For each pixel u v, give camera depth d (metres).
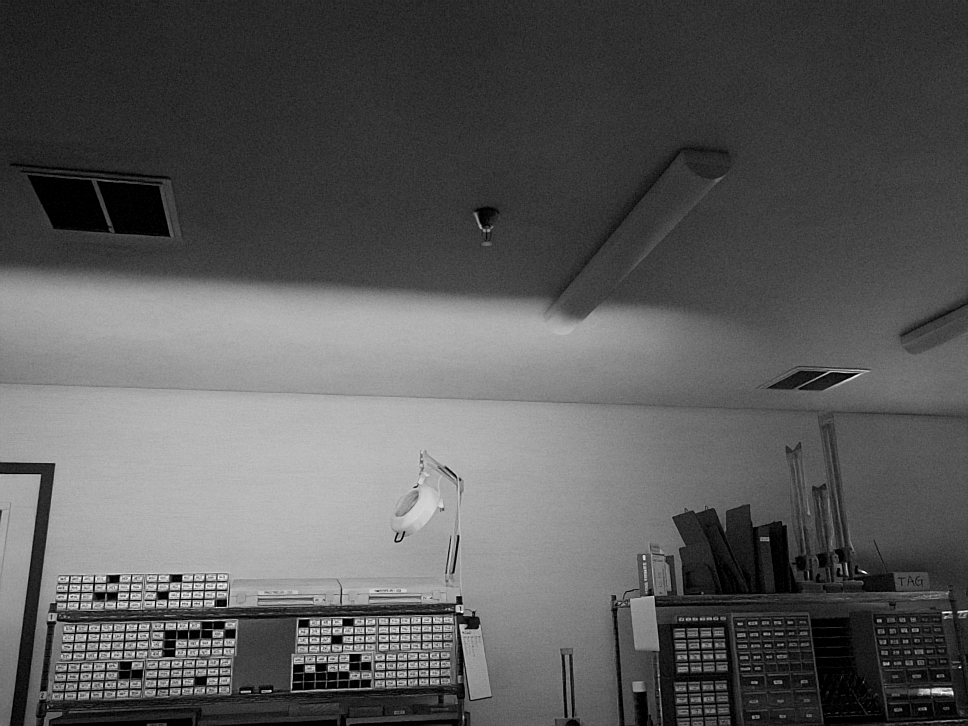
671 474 4.691
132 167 2.287
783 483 4.825
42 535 3.910
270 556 4.111
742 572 4.004
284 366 3.936
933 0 1.765
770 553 4.052
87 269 2.886
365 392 4.375
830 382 4.398
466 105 2.063
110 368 3.895
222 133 2.148
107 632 3.342
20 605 3.821
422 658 3.554
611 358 3.954
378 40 1.833
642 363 4.039
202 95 1.999
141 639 3.348
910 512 4.952
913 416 5.144
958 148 2.309
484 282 3.079
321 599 3.530
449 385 4.297
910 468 5.036
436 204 2.523
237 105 2.039
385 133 2.166
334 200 2.484
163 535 4.033
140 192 2.394
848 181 2.461
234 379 4.104
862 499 4.907
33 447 4.018
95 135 2.142
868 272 3.088
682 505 4.653
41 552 3.889
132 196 2.433
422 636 3.573
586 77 1.973
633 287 3.161
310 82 1.963
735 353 3.933
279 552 4.126
